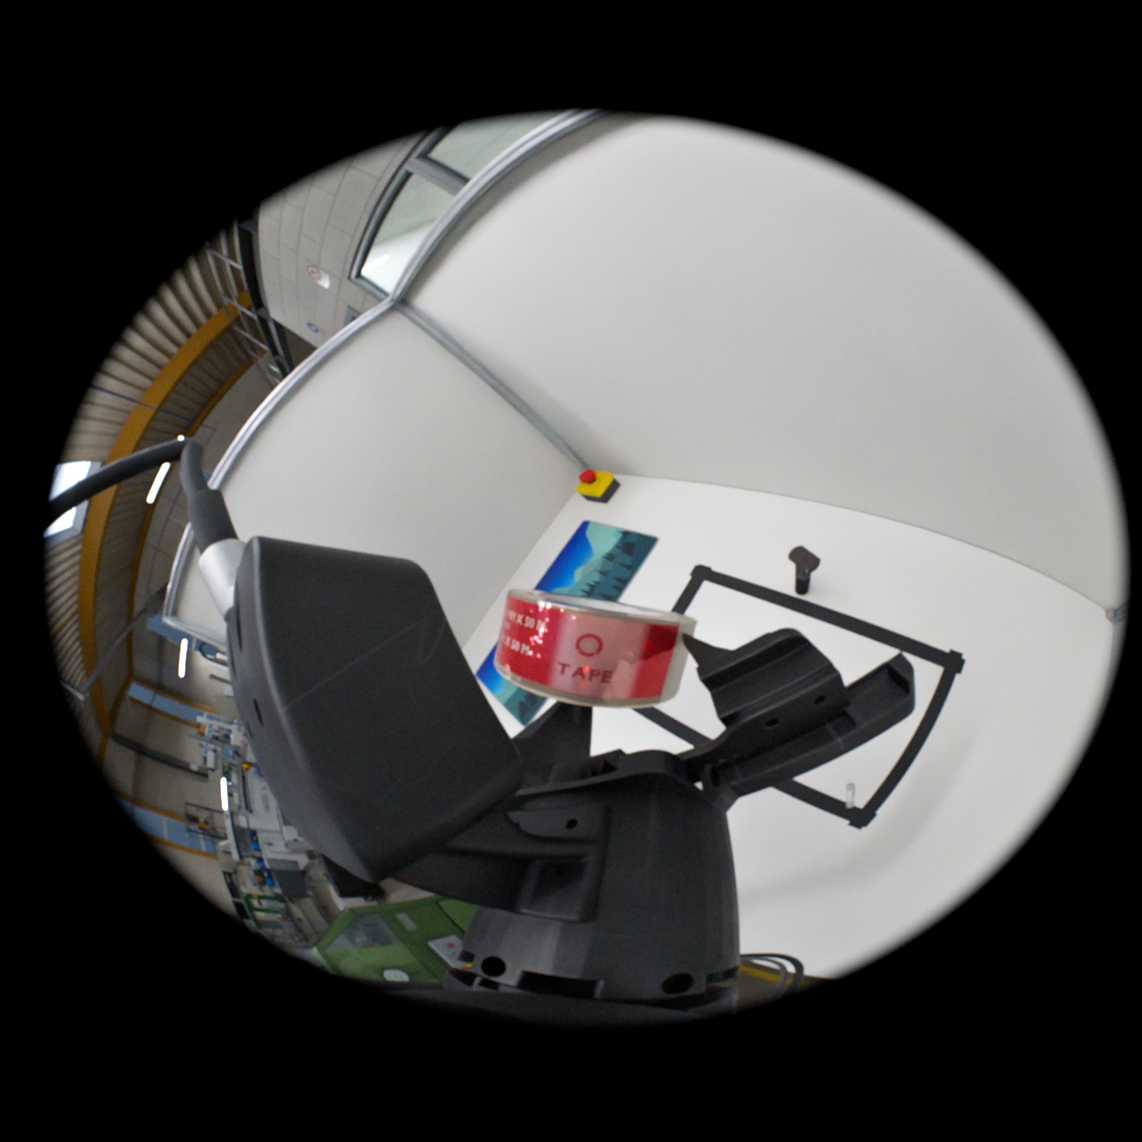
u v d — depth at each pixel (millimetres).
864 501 354
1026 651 122
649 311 249
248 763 1215
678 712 402
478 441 578
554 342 366
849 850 154
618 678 132
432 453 526
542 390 515
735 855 233
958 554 252
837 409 249
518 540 739
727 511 523
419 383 446
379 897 929
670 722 400
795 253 96
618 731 432
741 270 144
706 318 227
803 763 50
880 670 56
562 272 220
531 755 105
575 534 709
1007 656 147
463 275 248
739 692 63
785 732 55
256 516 339
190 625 263
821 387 235
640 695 135
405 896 926
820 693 51
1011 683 126
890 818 152
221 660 1602
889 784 185
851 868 130
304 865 896
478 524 654
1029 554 141
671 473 612
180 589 245
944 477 208
